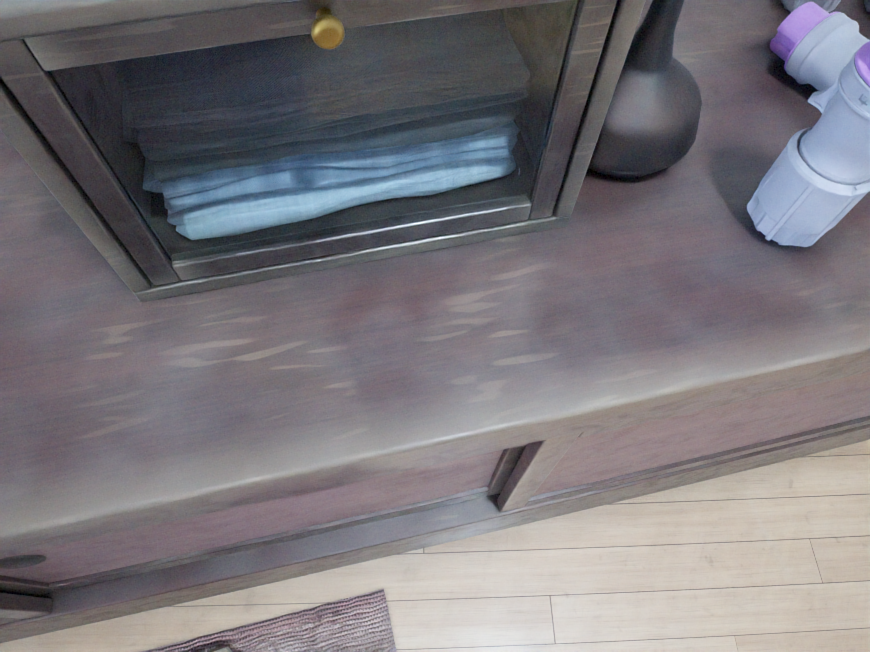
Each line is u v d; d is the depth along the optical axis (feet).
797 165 1.241
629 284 1.369
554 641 2.438
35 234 1.415
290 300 1.337
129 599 2.136
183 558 2.109
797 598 2.522
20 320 1.304
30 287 1.345
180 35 0.814
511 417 1.213
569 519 2.672
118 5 0.738
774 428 2.137
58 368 1.251
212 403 1.219
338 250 1.327
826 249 1.424
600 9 0.928
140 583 2.162
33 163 0.938
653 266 1.393
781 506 2.708
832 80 1.567
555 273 1.380
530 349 1.287
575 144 1.205
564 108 1.099
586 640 2.441
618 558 2.595
